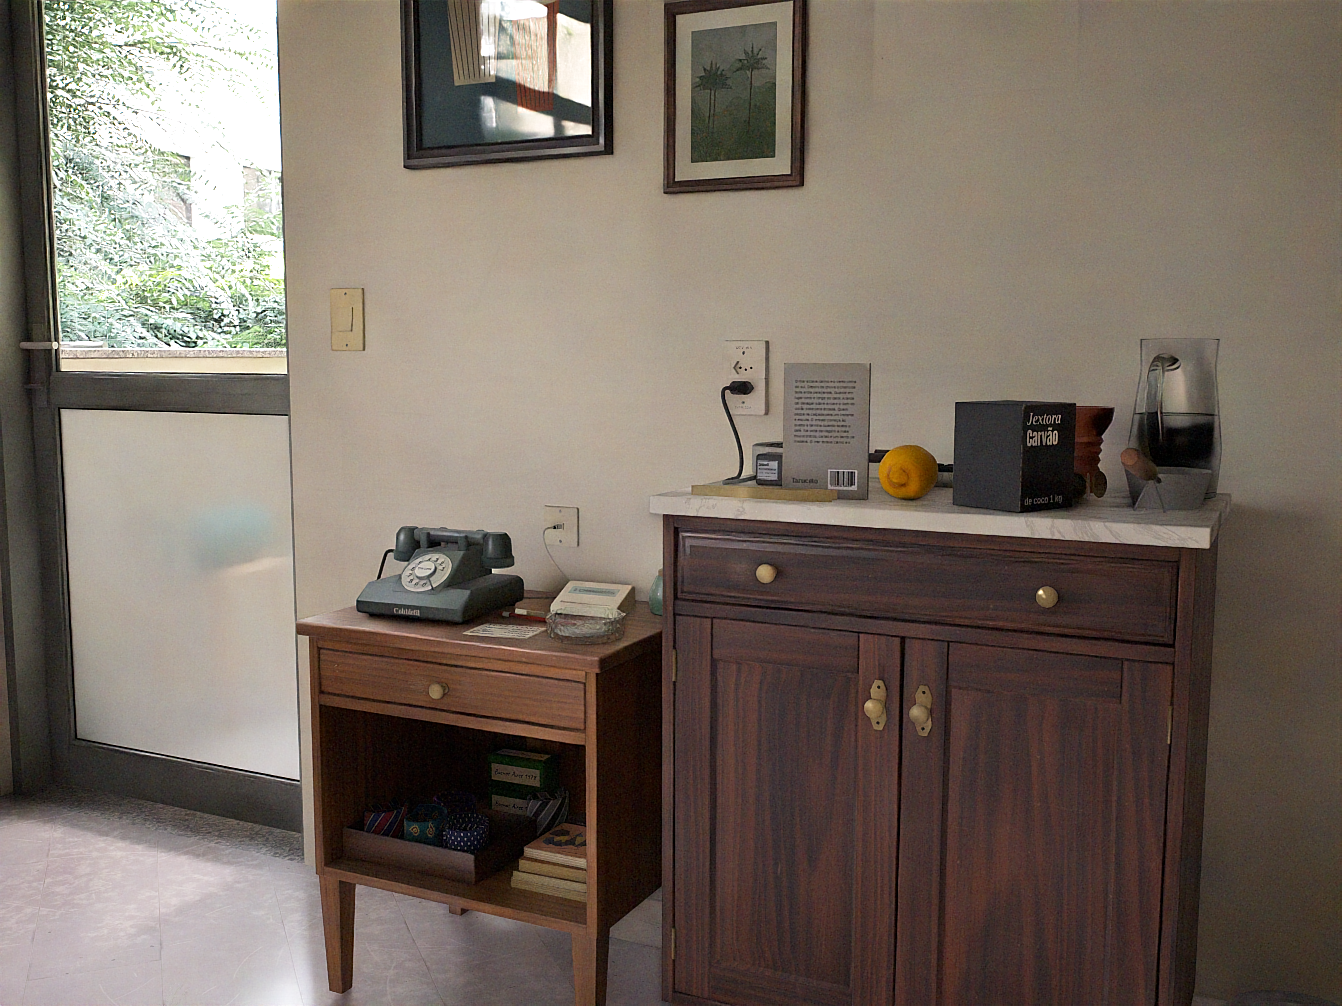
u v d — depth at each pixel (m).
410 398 2.440
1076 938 1.586
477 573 2.153
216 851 2.748
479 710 1.945
